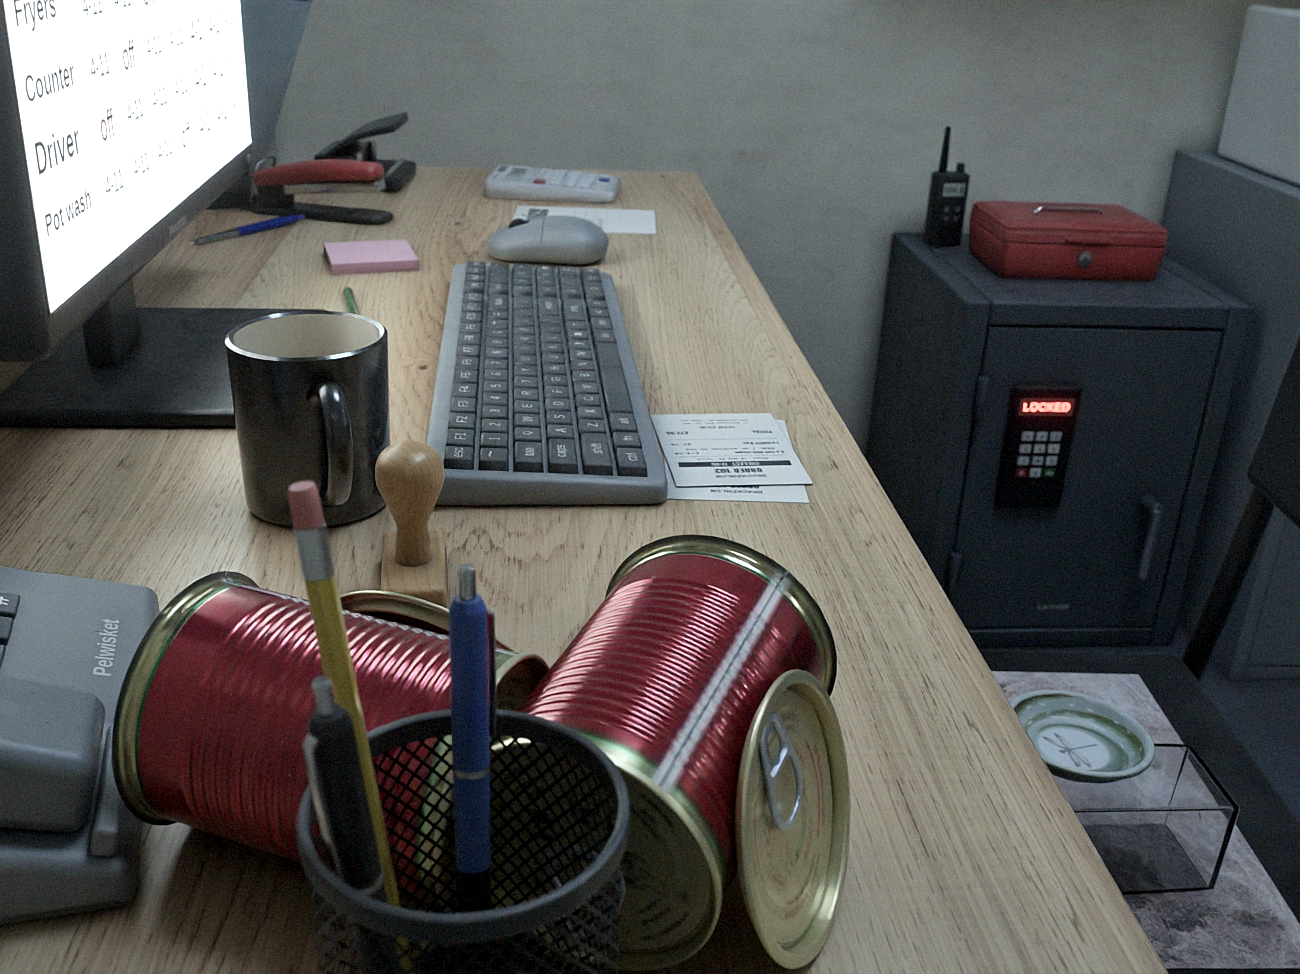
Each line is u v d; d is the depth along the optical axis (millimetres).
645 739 355
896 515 699
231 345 627
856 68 1965
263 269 1102
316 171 1256
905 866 440
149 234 764
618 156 1993
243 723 386
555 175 1437
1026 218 1831
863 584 625
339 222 1271
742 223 2055
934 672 554
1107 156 2057
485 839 347
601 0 1892
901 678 549
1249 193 1844
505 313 931
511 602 595
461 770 339
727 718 377
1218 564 1933
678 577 423
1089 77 2001
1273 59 1846
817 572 635
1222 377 1798
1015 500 1843
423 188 1434
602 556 641
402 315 996
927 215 1990
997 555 1894
